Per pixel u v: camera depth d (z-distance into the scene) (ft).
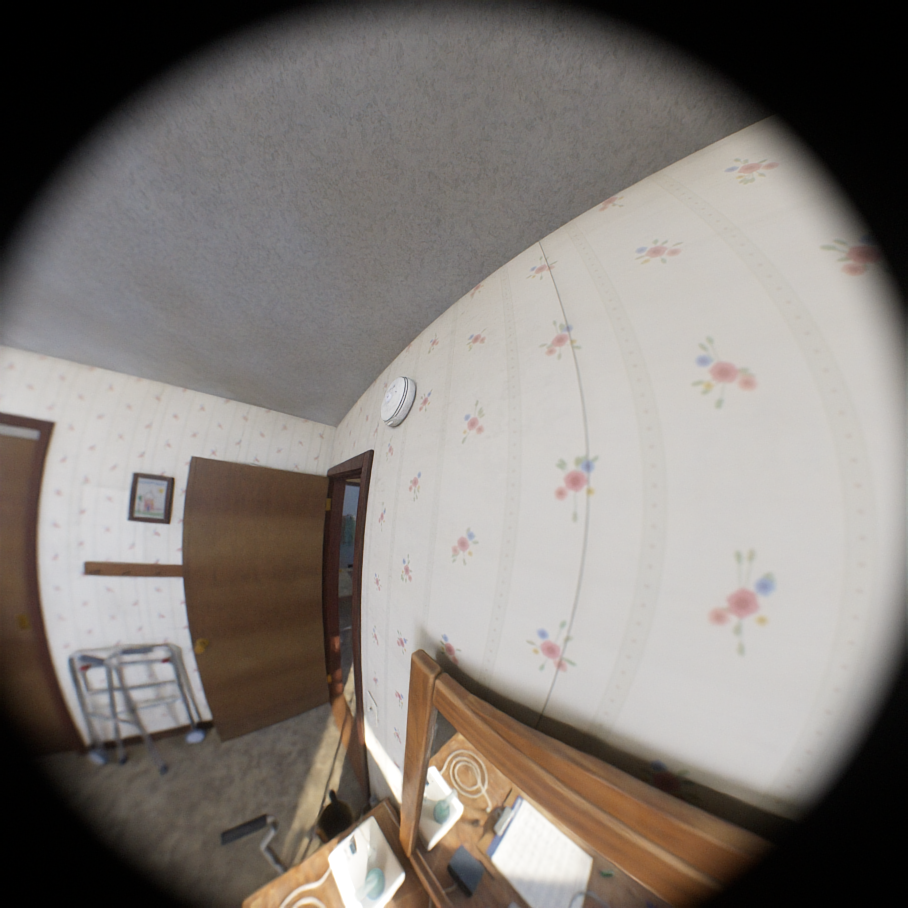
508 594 0.579
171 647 1.404
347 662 4.579
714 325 0.192
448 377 1.019
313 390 2.442
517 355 0.678
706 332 0.210
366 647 1.428
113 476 1.103
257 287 0.800
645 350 0.334
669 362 0.290
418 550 0.999
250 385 2.125
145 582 1.344
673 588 0.254
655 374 0.321
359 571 1.593
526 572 0.550
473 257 0.757
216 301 0.785
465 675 0.624
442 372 1.074
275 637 2.569
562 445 0.523
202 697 1.488
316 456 3.842
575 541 0.457
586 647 0.360
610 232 0.340
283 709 2.269
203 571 1.873
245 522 2.472
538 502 0.562
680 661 0.194
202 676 1.448
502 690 0.493
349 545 12.417
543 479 0.559
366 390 2.483
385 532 1.329
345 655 4.856
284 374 1.972
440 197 0.457
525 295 0.658
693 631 0.196
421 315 1.241
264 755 1.390
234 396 2.388
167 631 1.432
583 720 0.287
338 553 3.915
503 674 0.511
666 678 0.201
